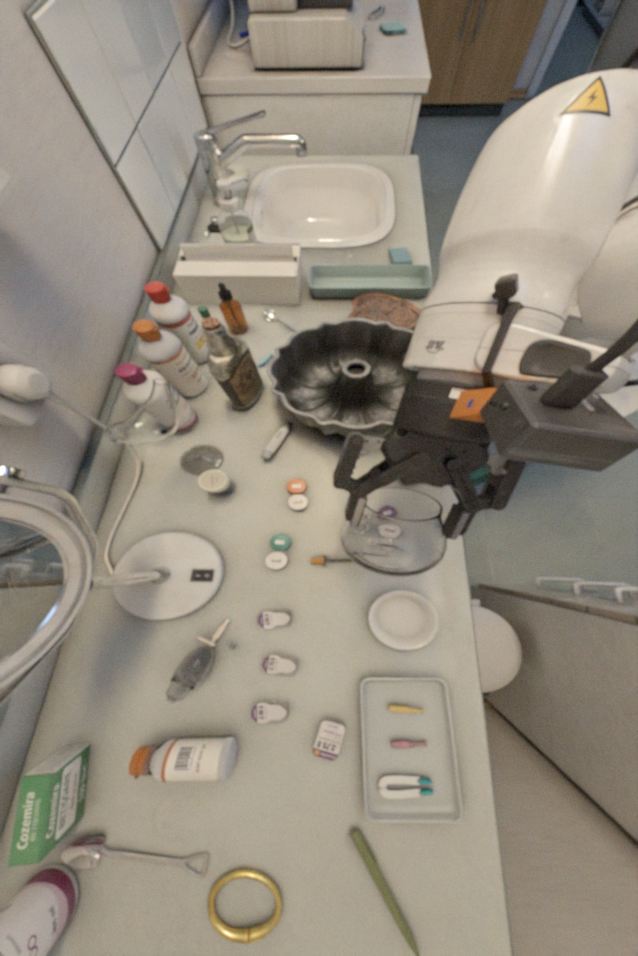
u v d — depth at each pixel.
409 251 0.735
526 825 0.541
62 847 0.361
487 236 0.175
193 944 0.331
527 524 1.233
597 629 0.583
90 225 0.478
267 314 0.658
